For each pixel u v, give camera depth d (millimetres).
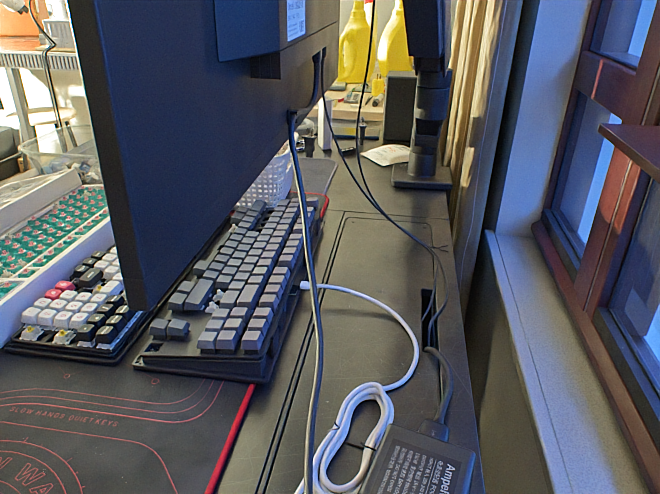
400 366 507
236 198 386
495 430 889
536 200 1002
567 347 726
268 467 400
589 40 850
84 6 196
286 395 470
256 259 603
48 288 570
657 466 501
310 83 640
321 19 542
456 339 547
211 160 330
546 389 651
